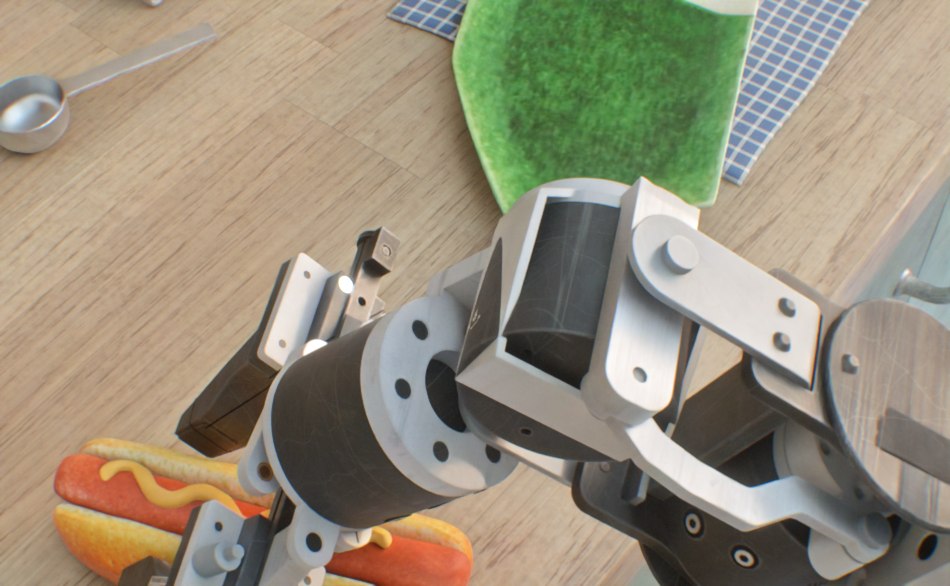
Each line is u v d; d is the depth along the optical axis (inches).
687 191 24.36
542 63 26.44
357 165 25.64
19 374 22.88
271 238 24.61
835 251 24.50
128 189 25.31
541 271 13.94
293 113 26.43
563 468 15.96
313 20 28.00
